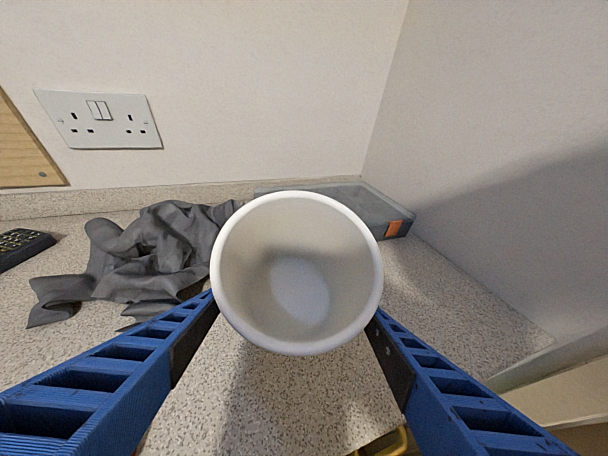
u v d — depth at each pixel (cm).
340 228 11.0
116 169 37.3
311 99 40.4
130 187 39.1
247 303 14.8
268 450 14.7
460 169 31.3
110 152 35.4
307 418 16.3
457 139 31.1
